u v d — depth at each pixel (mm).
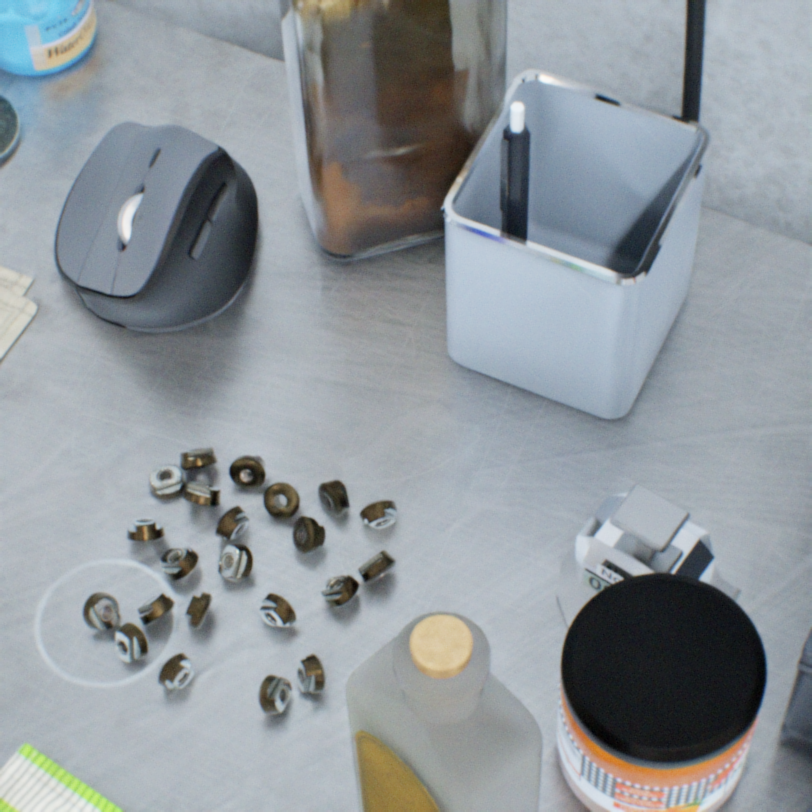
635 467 861
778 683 812
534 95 847
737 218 984
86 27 965
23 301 908
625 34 919
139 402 884
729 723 719
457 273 832
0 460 872
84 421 880
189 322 892
